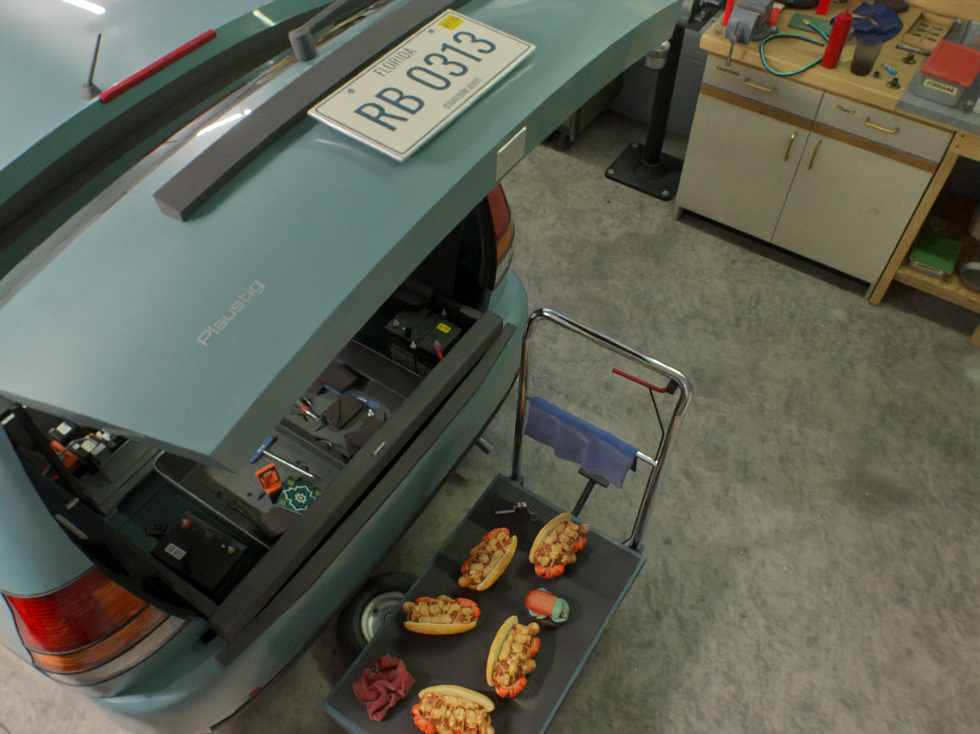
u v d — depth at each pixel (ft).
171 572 6.179
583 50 3.935
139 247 3.172
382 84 3.539
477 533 7.641
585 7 4.210
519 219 11.878
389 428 6.941
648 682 7.756
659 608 8.212
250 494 7.500
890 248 10.105
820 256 10.766
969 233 10.678
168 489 7.573
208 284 2.988
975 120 8.453
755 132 10.098
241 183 3.289
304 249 3.066
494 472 9.203
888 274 10.365
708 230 11.735
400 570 8.463
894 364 10.191
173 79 4.847
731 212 11.109
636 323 10.613
